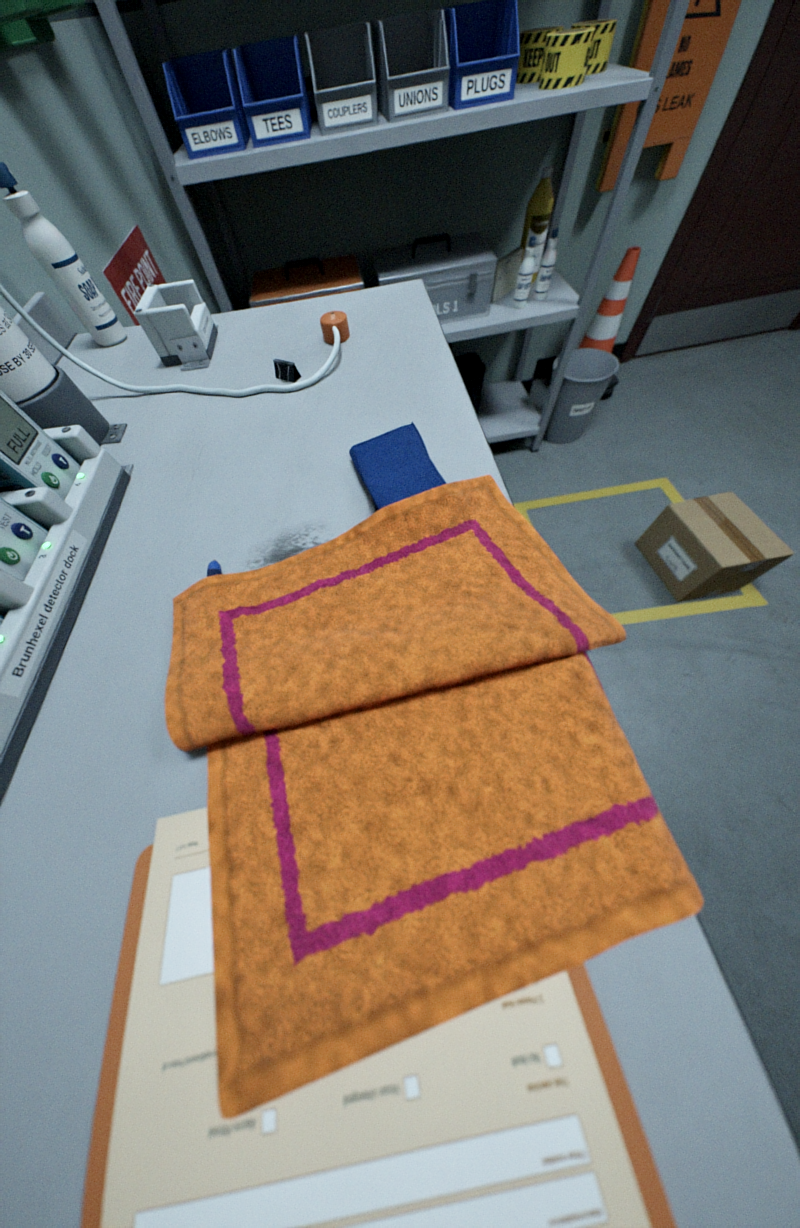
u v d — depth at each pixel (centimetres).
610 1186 12.8
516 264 125.5
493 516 28.8
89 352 52.1
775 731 100.0
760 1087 13.8
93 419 39.0
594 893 16.5
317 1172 13.6
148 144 90.8
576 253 153.9
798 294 178.8
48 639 25.7
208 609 25.4
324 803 19.1
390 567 27.2
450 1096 14.1
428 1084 14.3
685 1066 14.2
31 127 55.1
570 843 17.5
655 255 158.2
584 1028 14.7
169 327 44.4
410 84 82.3
